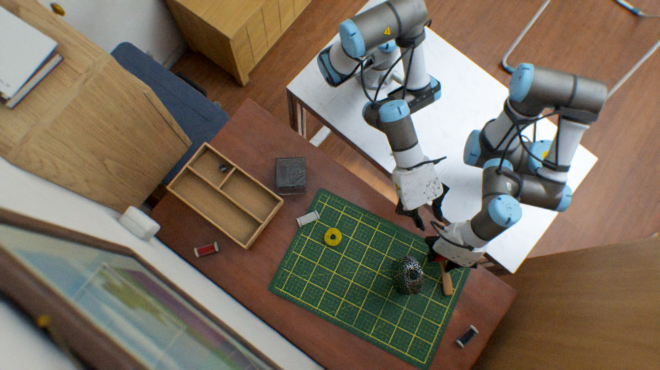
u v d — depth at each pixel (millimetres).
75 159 875
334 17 2340
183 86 1633
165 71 1644
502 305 1216
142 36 1934
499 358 1199
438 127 1320
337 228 1243
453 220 1262
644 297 836
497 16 2375
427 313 1202
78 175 916
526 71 901
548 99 910
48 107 761
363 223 1248
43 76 770
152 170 1181
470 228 1001
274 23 2075
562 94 901
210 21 1802
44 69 762
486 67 2308
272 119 1309
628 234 2143
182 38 2194
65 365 282
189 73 2245
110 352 288
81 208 832
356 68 1046
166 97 1622
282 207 1254
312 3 2354
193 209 1245
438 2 2381
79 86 771
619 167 2215
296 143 1296
